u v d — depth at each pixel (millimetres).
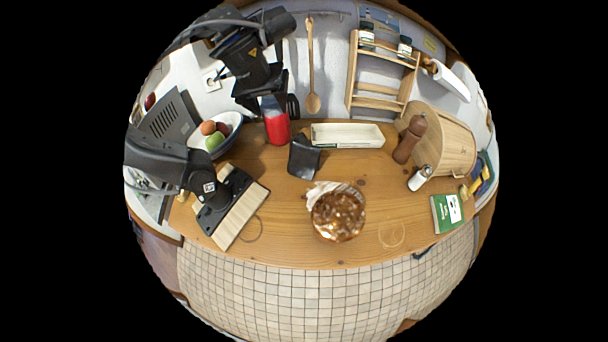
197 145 365
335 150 369
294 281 757
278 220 256
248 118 474
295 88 383
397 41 197
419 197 265
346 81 351
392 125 449
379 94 377
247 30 92
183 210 254
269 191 298
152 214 181
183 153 137
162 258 513
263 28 93
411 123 243
